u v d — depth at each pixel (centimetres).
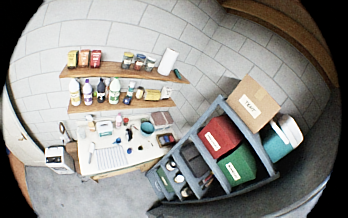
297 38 18.9
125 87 96.0
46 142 69.0
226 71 88.2
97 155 82.7
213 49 94.5
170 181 106.4
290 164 28.5
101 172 75.1
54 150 72.1
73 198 72.7
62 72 36.9
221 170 63.0
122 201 116.5
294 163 25.3
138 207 119.8
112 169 82.4
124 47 66.2
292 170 23.0
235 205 39.9
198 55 107.5
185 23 70.3
